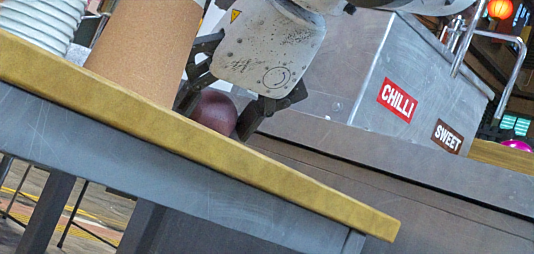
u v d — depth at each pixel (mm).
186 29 611
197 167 558
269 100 786
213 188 576
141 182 522
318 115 975
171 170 540
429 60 1047
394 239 747
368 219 703
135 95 472
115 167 503
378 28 966
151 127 487
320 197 639
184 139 510
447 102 1111
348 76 970
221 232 963
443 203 787
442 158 791
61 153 470
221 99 792
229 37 718
